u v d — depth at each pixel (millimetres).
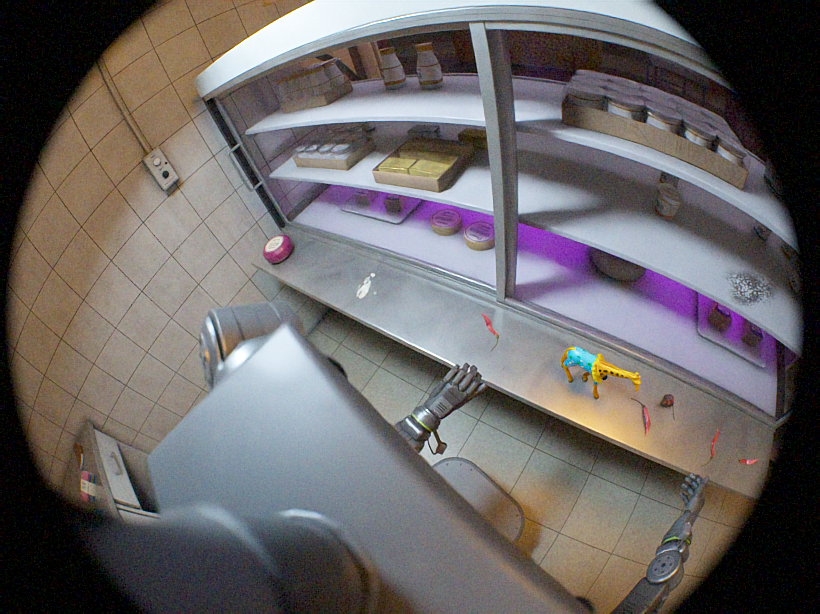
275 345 183
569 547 945
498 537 139
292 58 494
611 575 790
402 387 1584
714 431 471
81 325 743
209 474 142
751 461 353
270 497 129
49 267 557
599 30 208
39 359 562
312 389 160
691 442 488
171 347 1161
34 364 537
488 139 468
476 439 1346
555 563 921
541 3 217
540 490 1136
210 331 230
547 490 1126
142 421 1084
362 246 1093
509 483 1193
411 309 917
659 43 163
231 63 571
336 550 97
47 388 604
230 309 252
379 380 1636
